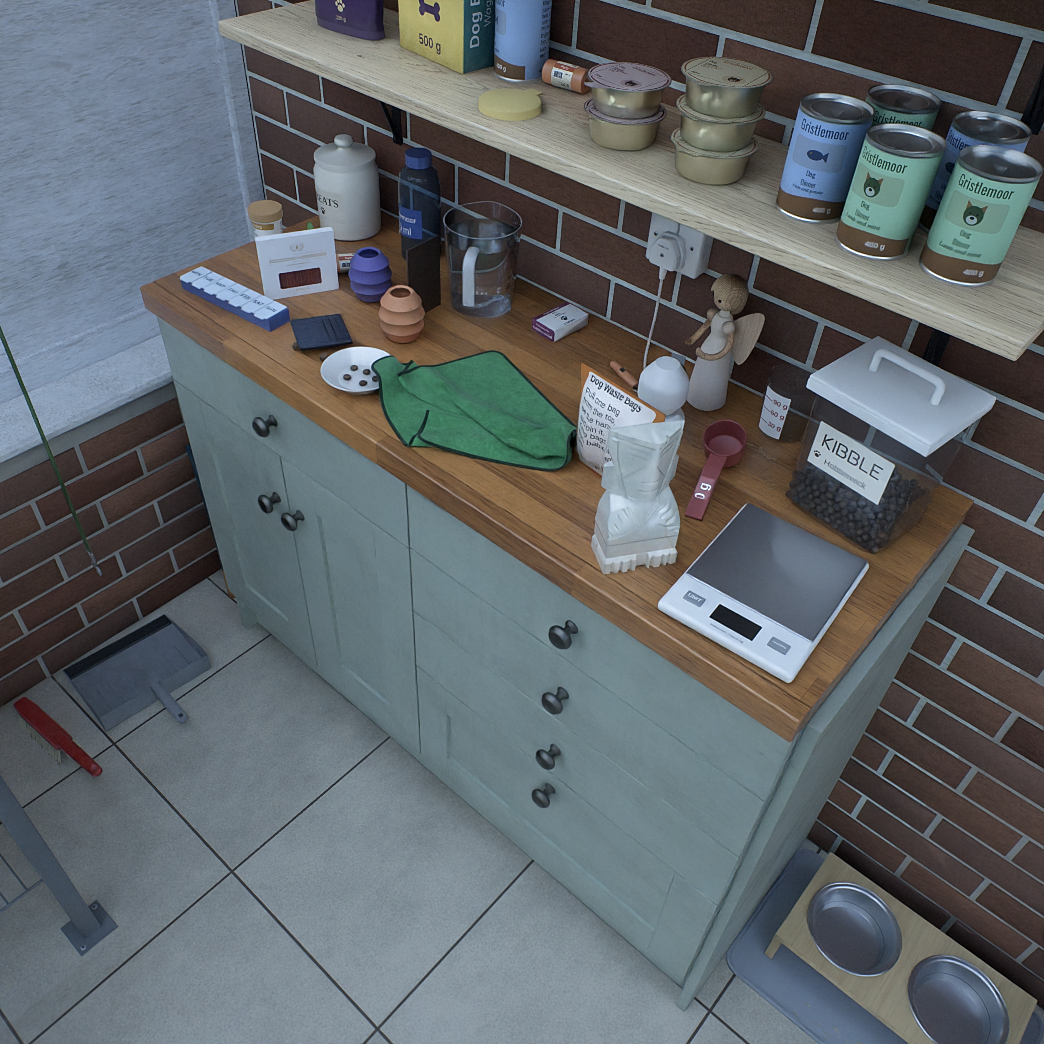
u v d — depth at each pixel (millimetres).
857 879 1648
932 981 1568
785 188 967
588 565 1078
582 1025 1547
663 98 1197
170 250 1852
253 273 1519
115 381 1783
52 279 1696
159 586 2110
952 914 1631
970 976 1545
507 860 1748
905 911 1610
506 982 1590
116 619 2058
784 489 1192
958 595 1284
